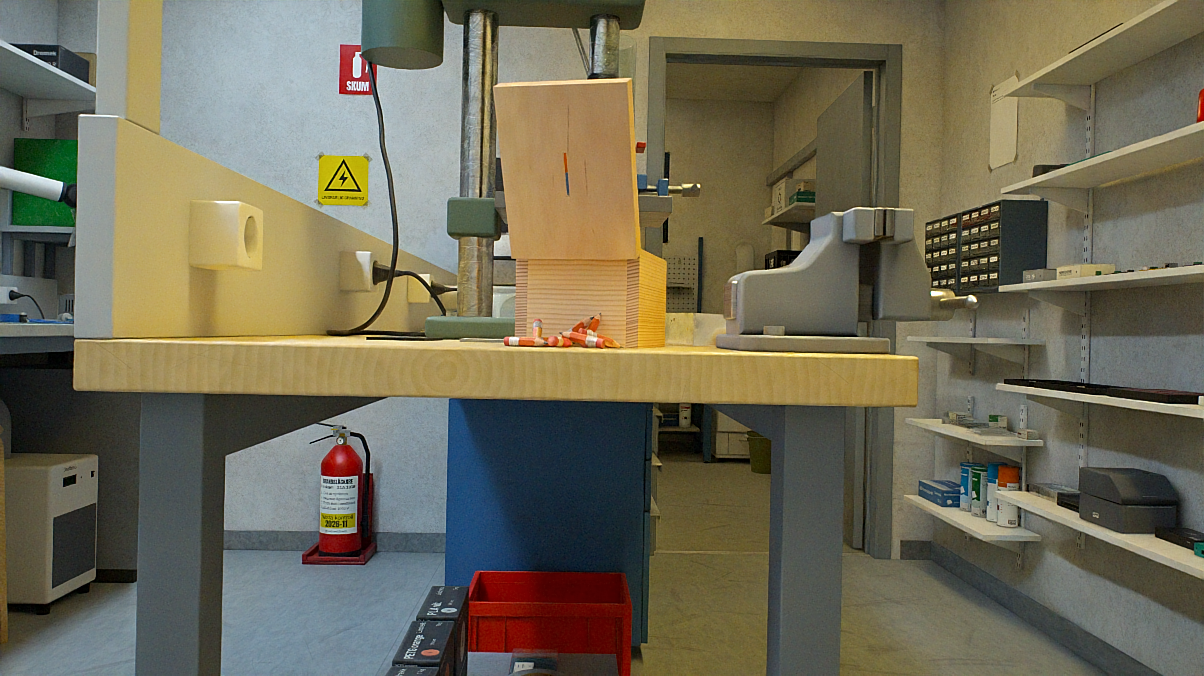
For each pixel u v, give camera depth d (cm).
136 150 75.0
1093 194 275.8
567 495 259.9
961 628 299.4
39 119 368.8
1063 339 290.9
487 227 119.6
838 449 76.3
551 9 120.0
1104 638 265.1
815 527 76.2
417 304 210.3
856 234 80.7
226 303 95.1
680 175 729.2
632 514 260.5
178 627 74.5
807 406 76.2
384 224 384.3
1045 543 299.2
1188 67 234.0
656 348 84.4
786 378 73.6
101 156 71.8
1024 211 301.8
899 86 390.0
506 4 118.5
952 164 380.3
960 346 355.1
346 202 383.5
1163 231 242.5
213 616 77.5
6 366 338.4
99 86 73.8
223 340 76.4
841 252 83.8
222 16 382.0
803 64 396.1
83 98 355.1
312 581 337.2
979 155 354.9
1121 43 236.8
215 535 77.5
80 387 71.8
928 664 265.7
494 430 259.2
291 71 383.0
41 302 366.9
